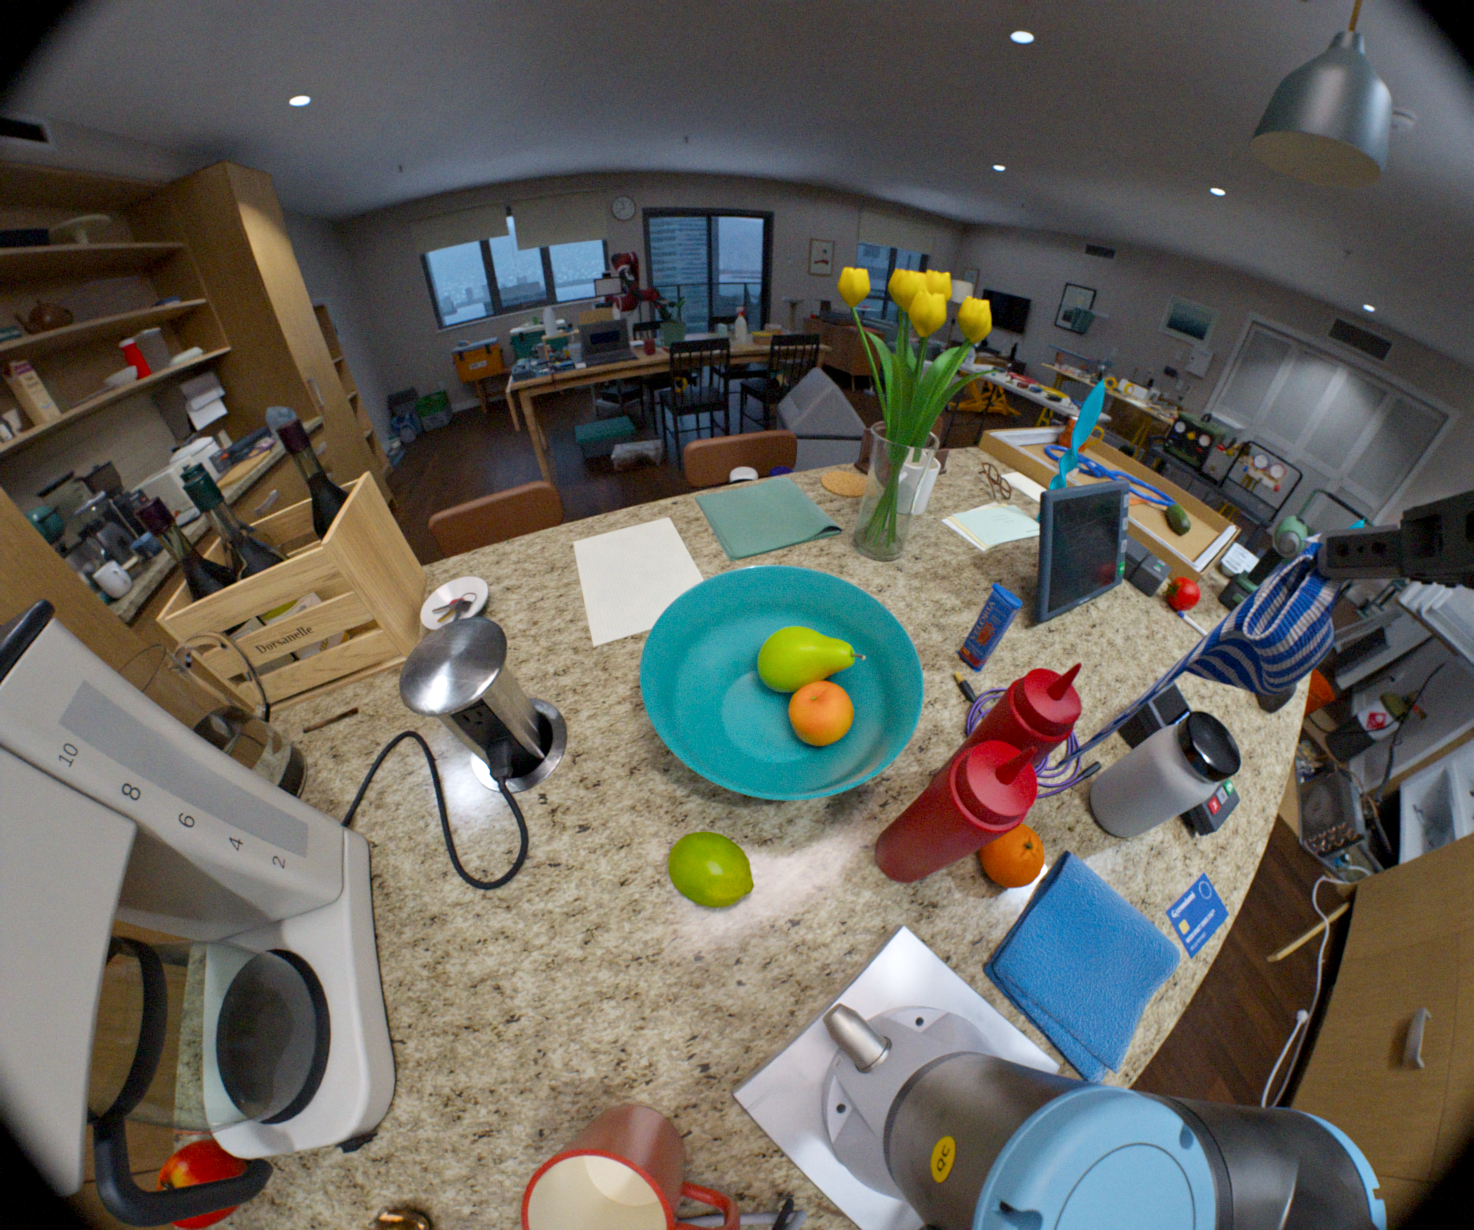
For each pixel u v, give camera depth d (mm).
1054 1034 186
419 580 535
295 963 169
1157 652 472
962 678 441
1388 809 657
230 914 152
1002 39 752
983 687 441
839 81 1381
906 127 1877
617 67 1210
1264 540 2665
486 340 3701
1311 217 766
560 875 297
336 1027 150
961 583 575
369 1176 97
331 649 378
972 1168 66
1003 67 935
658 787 361
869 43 990
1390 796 658
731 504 706
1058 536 456
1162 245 2566
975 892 285
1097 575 514
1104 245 3346
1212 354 2741
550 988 231
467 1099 159
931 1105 108
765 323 5284
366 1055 145
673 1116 173
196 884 124
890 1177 102
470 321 3739
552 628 501
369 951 210
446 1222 91
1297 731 343
